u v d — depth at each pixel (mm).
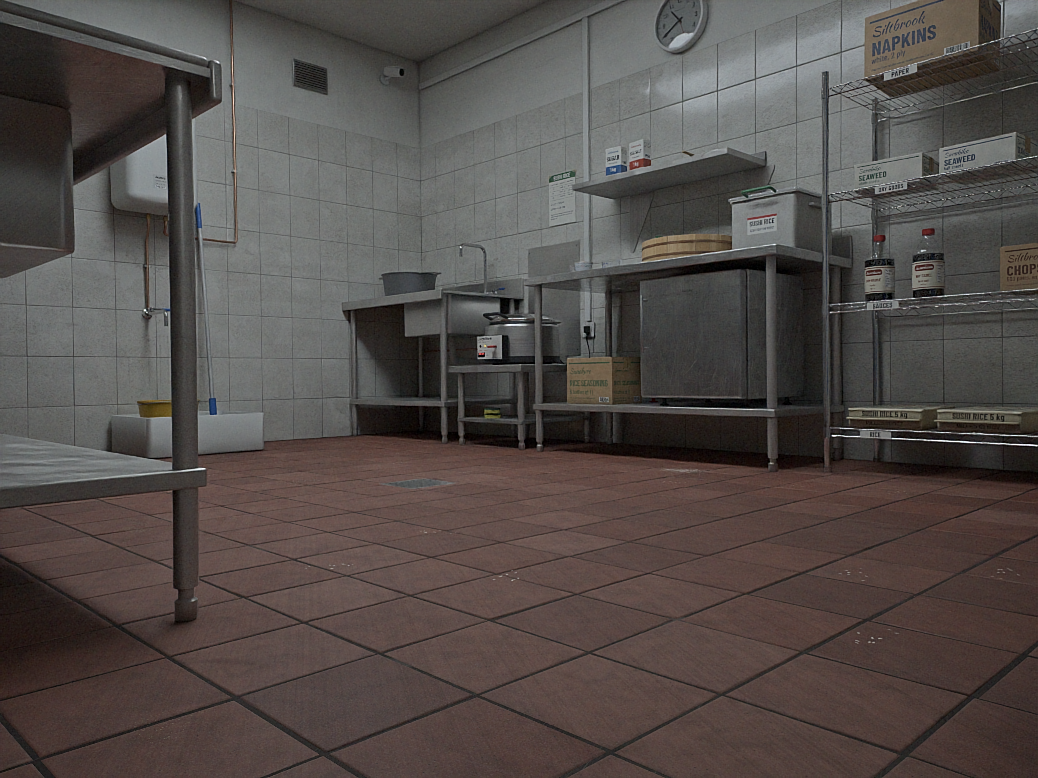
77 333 4176
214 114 4681
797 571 1554
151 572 1613
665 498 2472
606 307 4389
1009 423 2653
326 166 5183
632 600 1362
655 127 4245
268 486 2855
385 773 784
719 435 3987
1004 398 3102
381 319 5468
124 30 4351
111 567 1662
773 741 843
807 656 1091
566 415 4603
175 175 1272
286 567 1635
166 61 1230
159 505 2466
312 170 5114
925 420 2901
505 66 5064
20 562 1730
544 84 4822
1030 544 1789
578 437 4658
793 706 929
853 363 3508
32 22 1109
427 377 5678
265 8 4871
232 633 1218
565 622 1247
